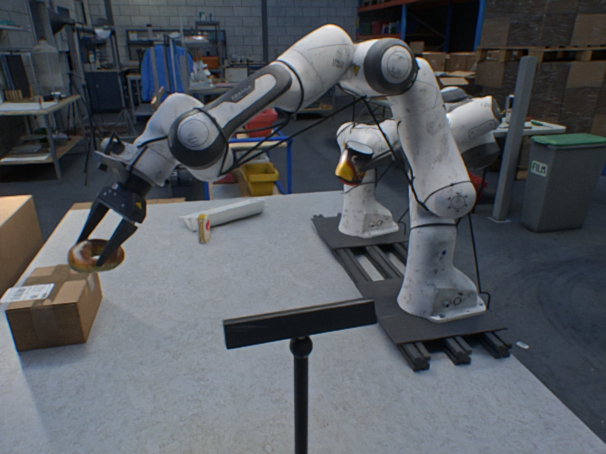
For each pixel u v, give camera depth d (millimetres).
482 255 3215
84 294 1161
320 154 6162
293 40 11858
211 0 11116
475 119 1078
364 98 953
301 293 1355
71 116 8278
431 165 994
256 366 1052
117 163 816
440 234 1084
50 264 1551
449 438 859
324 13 11768
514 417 906
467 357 1046
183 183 4909
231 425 891
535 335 2343
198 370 1041
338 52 869
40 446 853
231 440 858
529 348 2245
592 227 3676
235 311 1268
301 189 4699
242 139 2337
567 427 883
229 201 2151
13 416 922
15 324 1084
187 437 866
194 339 1150
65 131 7815
